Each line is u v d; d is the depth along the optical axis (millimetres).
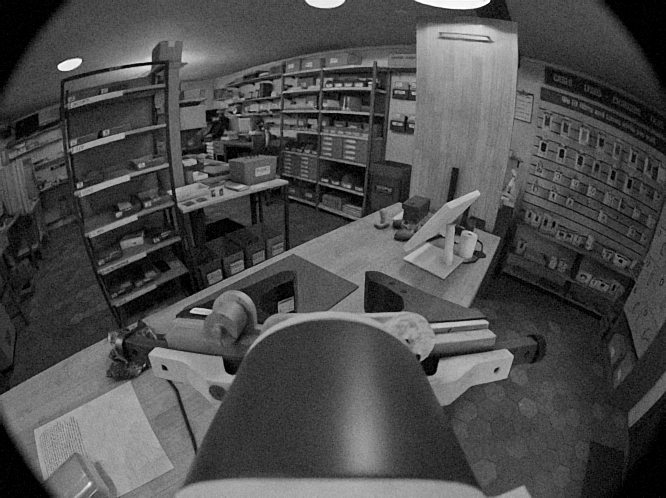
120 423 298
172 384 396
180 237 1486
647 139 1022
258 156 1899
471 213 1131
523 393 1302
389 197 2942
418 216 1066
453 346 86
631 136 1169
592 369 1327
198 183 1763
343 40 2531
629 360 980
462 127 975
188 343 85
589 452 755
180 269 1588
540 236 2287
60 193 3098
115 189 1297
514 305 2117
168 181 1692
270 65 3849
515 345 87
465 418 1219
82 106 799
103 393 336
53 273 2044
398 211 1240
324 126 3405
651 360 720
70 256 2418
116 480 204
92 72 683
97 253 1250
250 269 758
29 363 988
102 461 221
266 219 3532
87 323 1561
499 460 943
